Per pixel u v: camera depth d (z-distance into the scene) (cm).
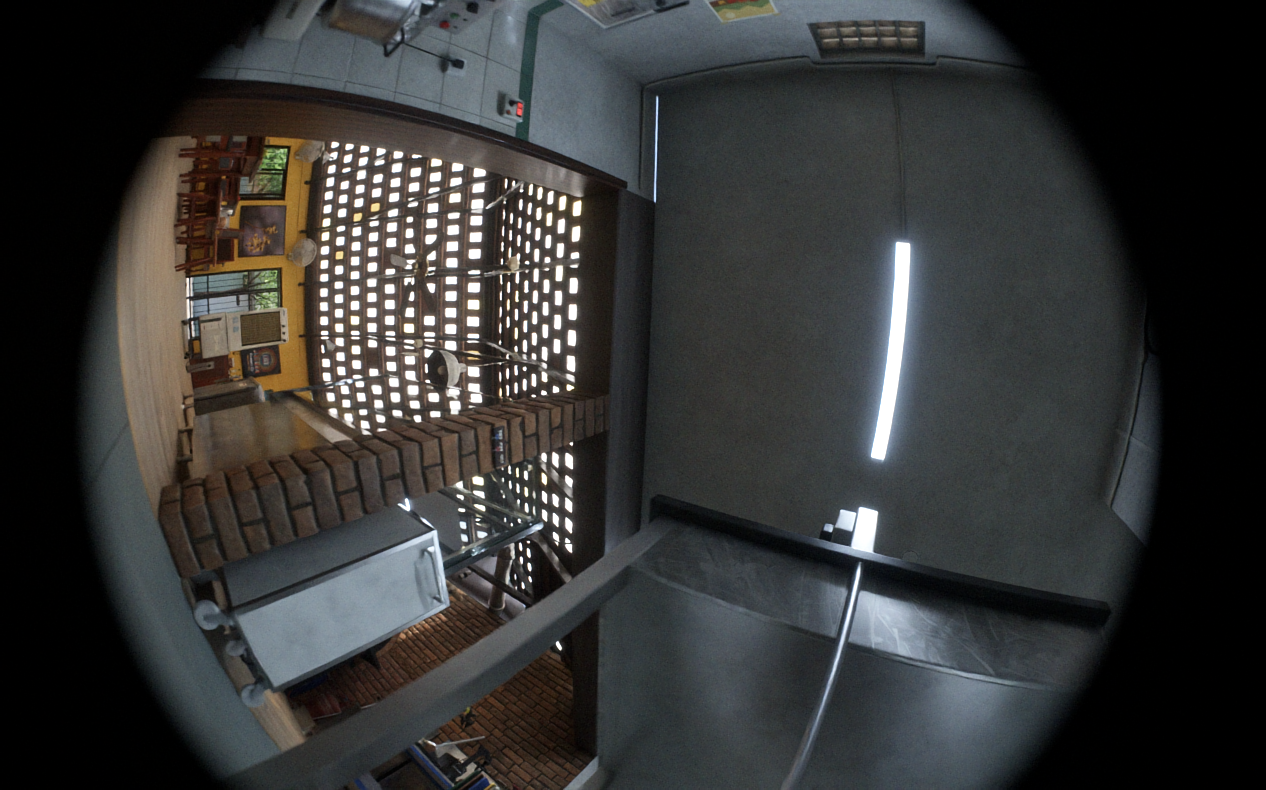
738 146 217.7
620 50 181.6
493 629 524.9
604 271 243.5
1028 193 128.9
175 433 163.4
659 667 56.0
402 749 27.6
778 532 59.7
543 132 171.9
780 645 43.9
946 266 168.5
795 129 195.6
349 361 677.4
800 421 234.2
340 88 93.6
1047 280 134.7
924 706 33.6
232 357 556.3
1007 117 121.4
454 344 647.9
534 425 207.5
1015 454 161.7
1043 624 32.8
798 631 42.2
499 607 562.6
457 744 339.4
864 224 189.2
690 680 53.1
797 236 212.4
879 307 195.1
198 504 86.1
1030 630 32.8
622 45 176.2
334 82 90.9
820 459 230.9
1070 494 141.3
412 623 149.1
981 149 138.0
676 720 56.5
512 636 40.7
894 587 47.2
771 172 211.1
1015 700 26.4
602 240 240.5
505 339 559.2
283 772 18.8
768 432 247.2
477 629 521.3
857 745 39.1
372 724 26.7
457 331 640.7
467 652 37.6
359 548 135.4
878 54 142.9
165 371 152.7
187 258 440.3
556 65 165.4
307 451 137.9
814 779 43.4
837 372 216.1
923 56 128.8
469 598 584.0
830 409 222.4
